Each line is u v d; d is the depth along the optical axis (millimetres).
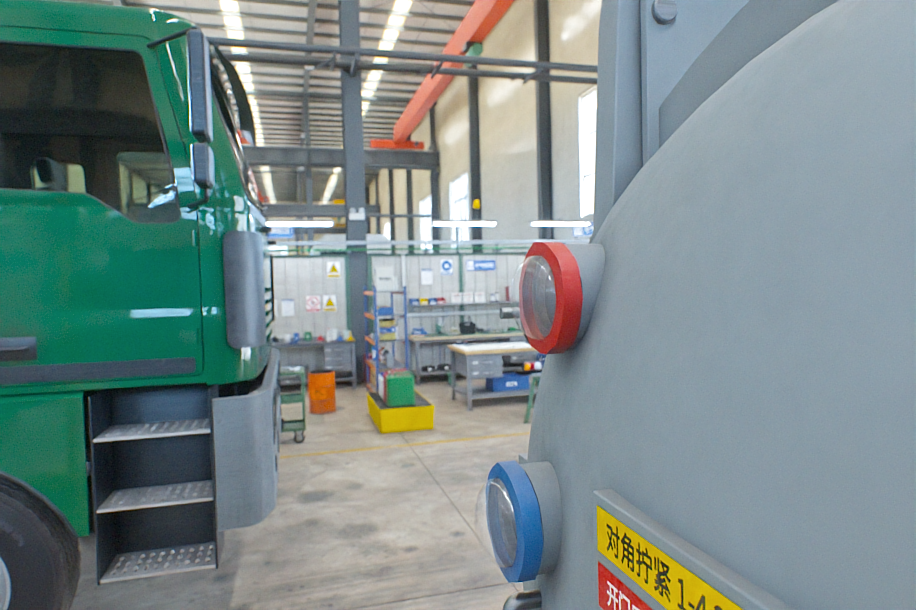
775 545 361
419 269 11584
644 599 467
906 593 290
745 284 424
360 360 11353
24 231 2603
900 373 310
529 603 726
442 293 11724
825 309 358
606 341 607
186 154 2794
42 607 2741
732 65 683
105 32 2727
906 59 364
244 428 2863
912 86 352
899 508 298
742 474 393
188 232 2777
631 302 572
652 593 455
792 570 348
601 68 867
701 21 835
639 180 680
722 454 412
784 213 406
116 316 2705
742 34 667
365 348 11371
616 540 503
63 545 2828
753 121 477
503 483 692
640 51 836
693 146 559
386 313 9271
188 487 3013
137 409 2981
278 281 10925
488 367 8638
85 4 2724
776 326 389
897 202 333
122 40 2744
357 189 11245
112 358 2702
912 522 292
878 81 375
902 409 305
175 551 2994
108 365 2695
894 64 370
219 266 2827
